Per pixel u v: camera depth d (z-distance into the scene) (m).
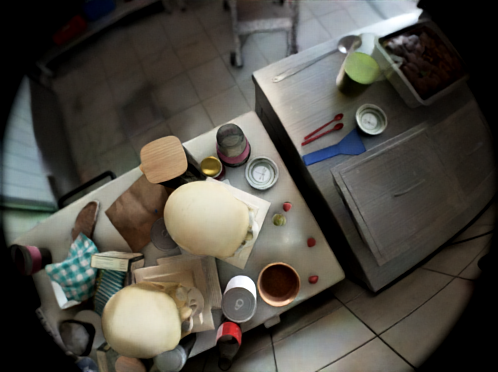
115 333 0.295
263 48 1.678
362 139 0.616
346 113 0.629
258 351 0.617
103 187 0.641
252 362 0.575
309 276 0.593
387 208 0.518
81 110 1.622
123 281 0.576
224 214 0.329
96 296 0.565
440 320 0.366
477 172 0.588
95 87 1.652
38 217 1.094
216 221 0.320
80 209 0.630
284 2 1.756
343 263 0.716
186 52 1.683
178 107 1.607
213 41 1.696
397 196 0.510
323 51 0.663
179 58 1.675
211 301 0.540
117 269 0.516
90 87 1.653
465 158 0.596
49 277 0.549
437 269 0.534
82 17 1.473
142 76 1.656
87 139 1.581
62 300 0.550
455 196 0.519
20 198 0.938
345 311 0.600
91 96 1.639
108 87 1.648
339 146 0.609
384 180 0.528
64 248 0.612
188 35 1.710
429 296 0.458
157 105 1.613
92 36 1.741
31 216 1.045
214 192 0.351
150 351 0.306
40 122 1.316
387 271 0.558
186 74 1.650
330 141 0.616
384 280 0.555
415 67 0.586
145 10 1.770
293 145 0.620
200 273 0.462
